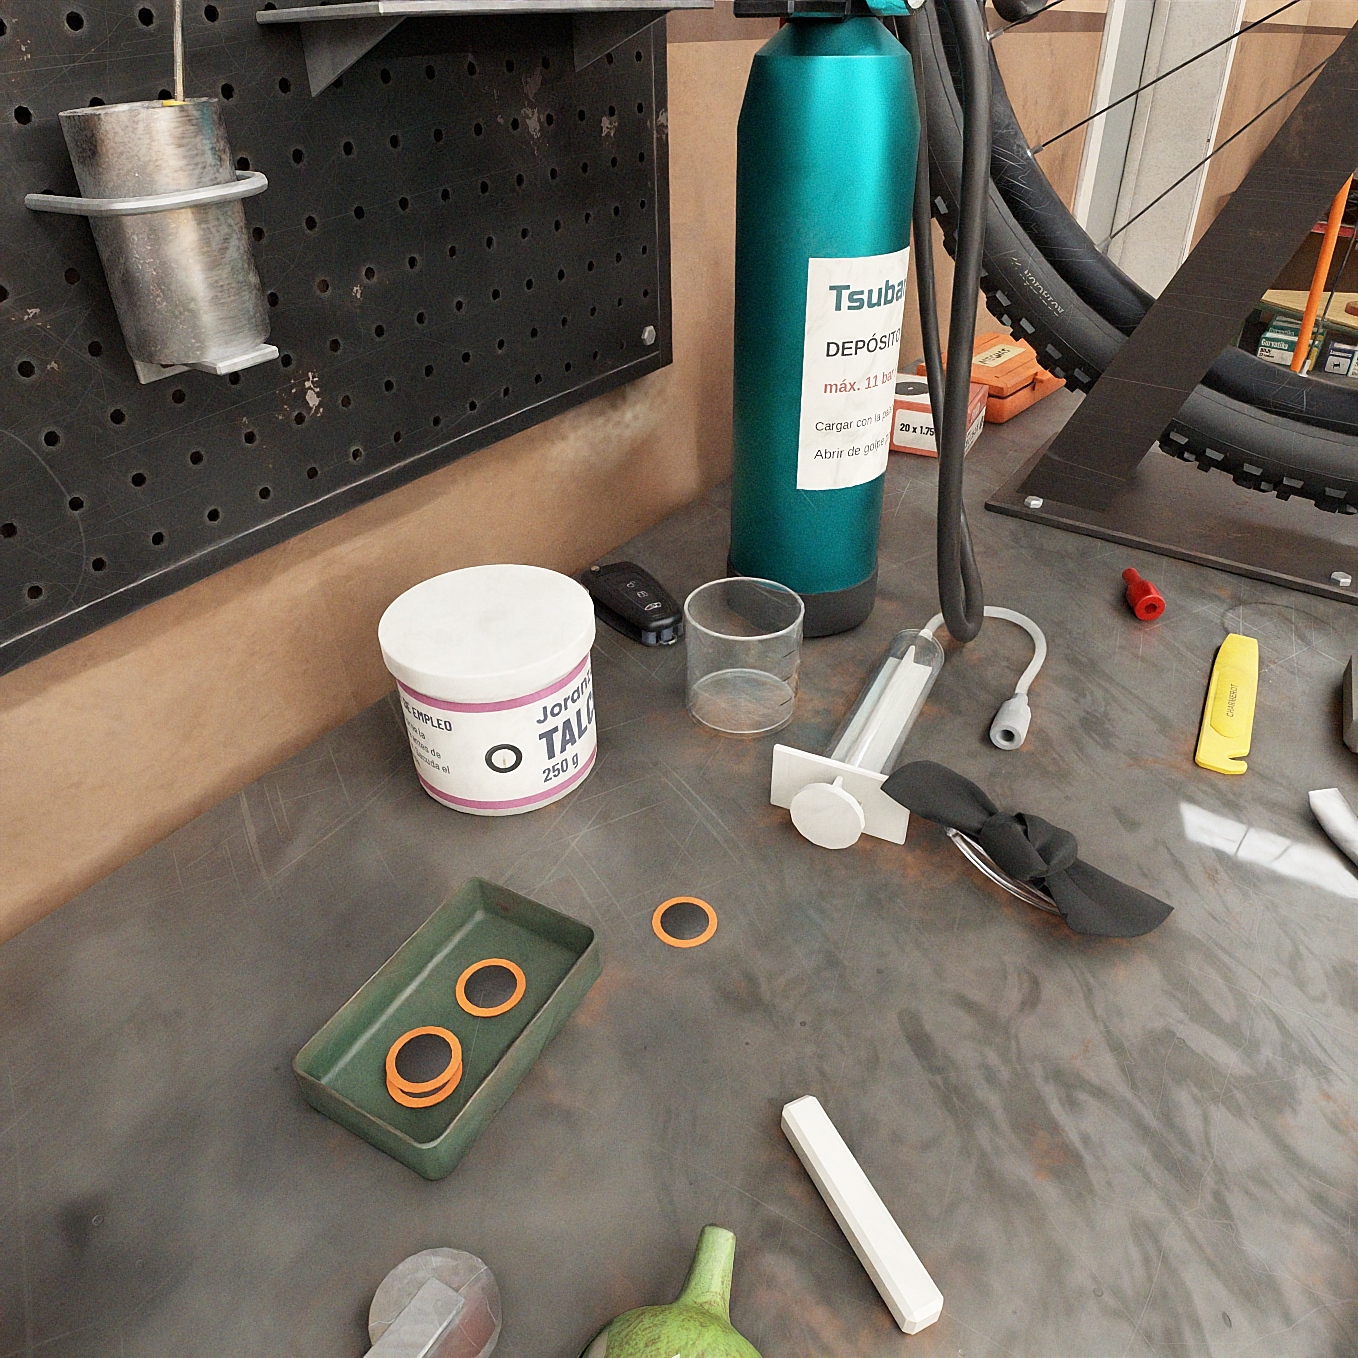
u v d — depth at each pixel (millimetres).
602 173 512
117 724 403
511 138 454
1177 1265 263
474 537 549
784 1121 295
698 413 699
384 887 389
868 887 385
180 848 409
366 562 489
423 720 400
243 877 394
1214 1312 252
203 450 378
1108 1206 278
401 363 445
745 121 413
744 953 359
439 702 388
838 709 482
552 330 521
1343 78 460
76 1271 266
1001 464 732
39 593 359
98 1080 317
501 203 462
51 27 286
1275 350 2849
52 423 327
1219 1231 270
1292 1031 324
